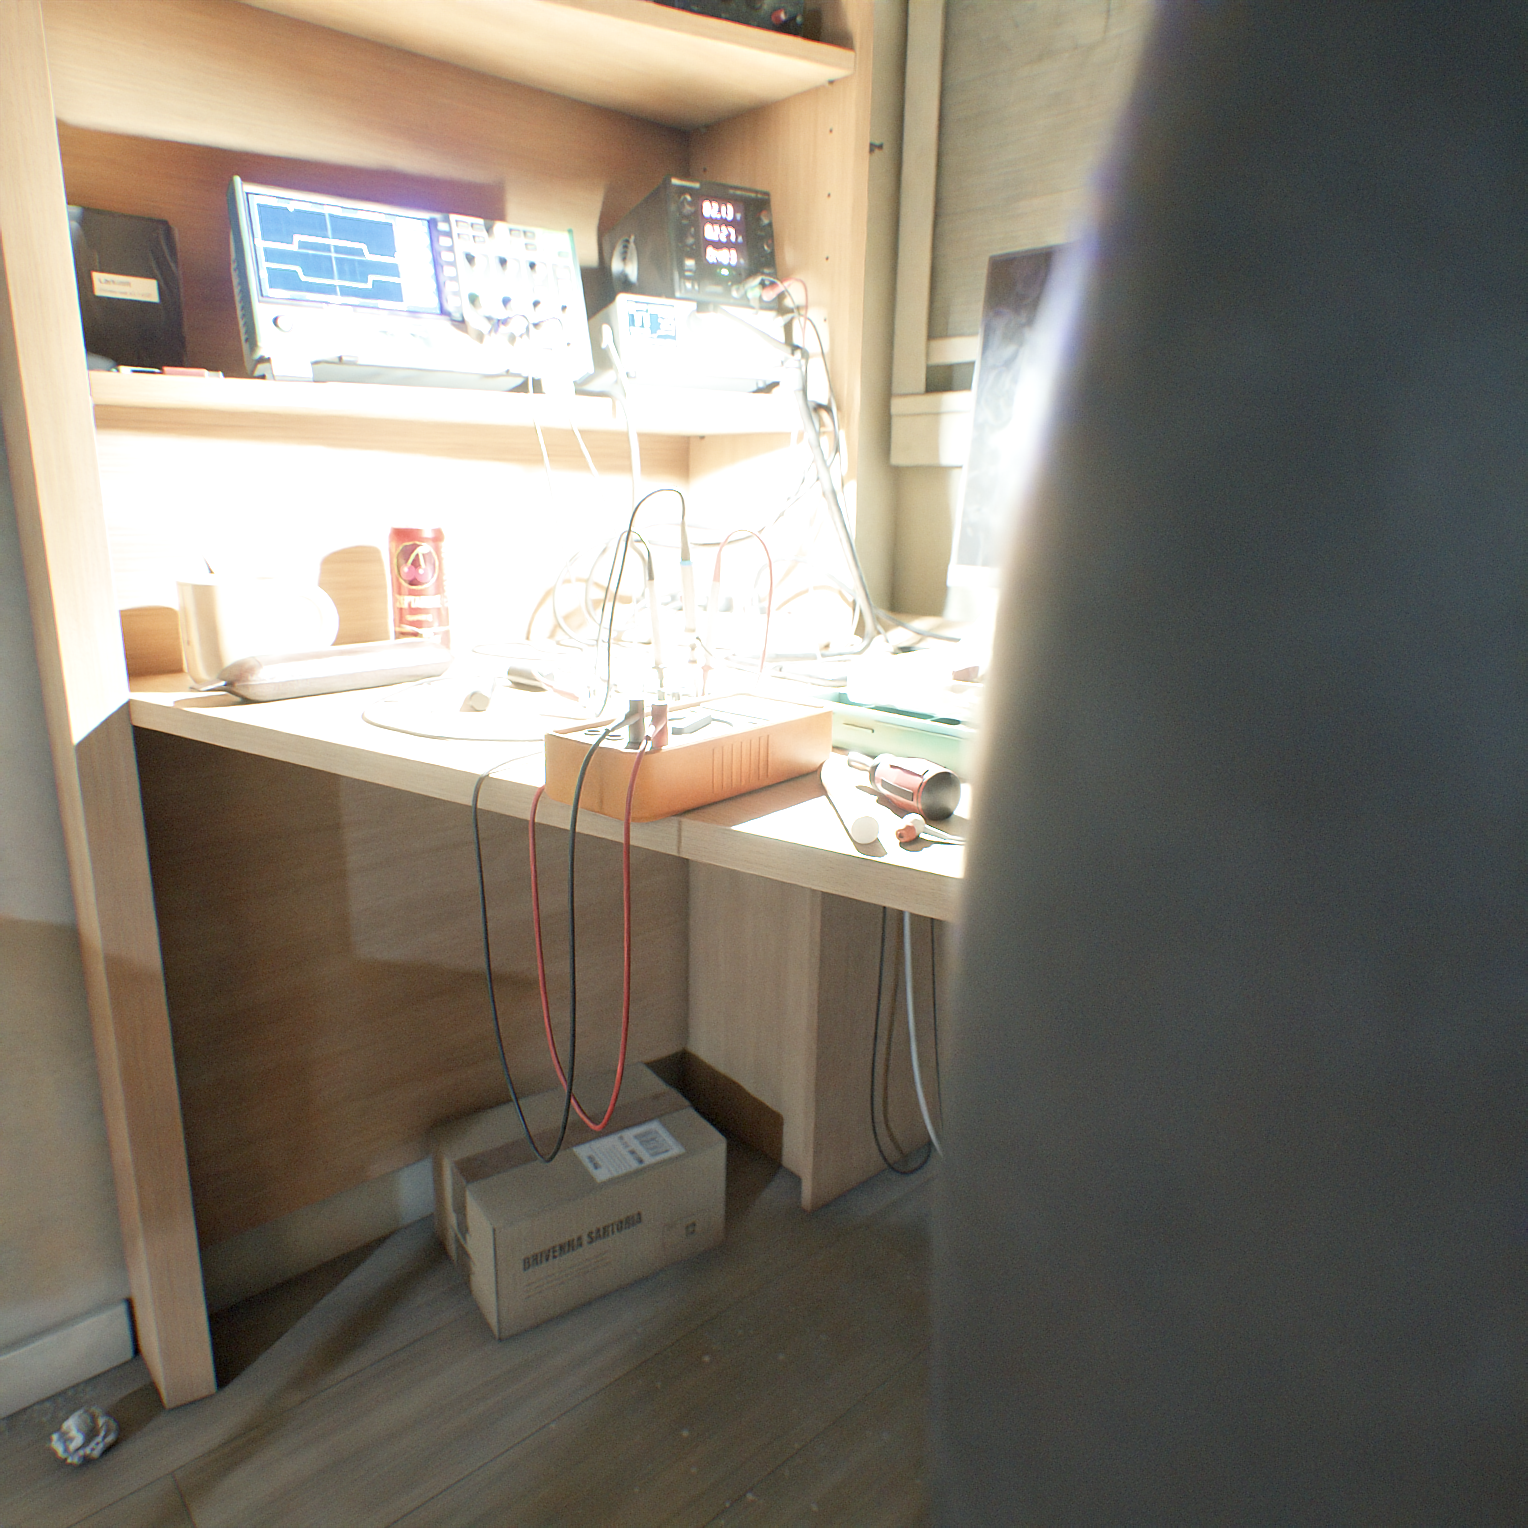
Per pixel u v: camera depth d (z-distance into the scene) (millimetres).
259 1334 1201
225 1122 1177
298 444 1094
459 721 864
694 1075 1637
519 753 765
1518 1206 68
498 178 1181
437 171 1136
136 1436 1071
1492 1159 69
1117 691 87
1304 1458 84
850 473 1237
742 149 1270
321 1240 1305
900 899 554
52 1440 1065
